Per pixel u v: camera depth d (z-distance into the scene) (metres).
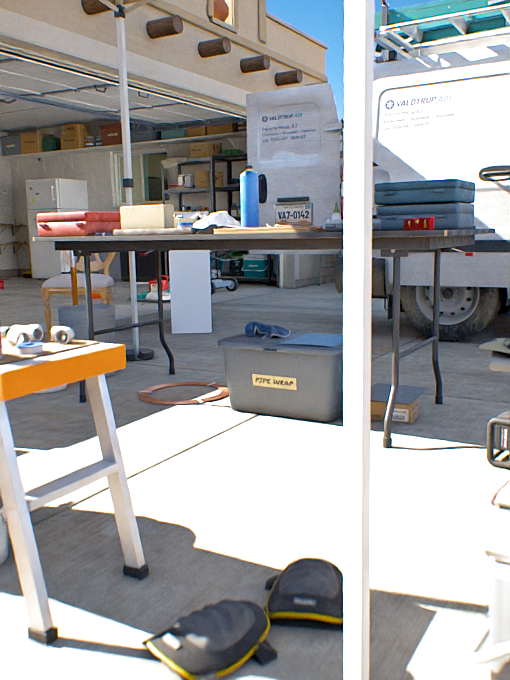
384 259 4.558
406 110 4.236
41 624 1.242
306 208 4.976
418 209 2.372
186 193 10.472
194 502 1.879
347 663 0.854
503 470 2.085
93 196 11.442
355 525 0.820
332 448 2.322
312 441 2.403
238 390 2.801
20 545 1.240
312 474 2.078
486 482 1.990
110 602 1.379
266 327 2.916
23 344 1.350
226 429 2.575
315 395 2.621
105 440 1.461
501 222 3.975
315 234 2.295
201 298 5.021
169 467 2.164
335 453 2.270
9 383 1.186
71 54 5.274
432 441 2.380
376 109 4.328
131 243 2.786
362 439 0.799
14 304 7.463
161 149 10.675
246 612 1.225
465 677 1.132
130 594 1.408
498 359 1.481
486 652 0.980
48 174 11.889
